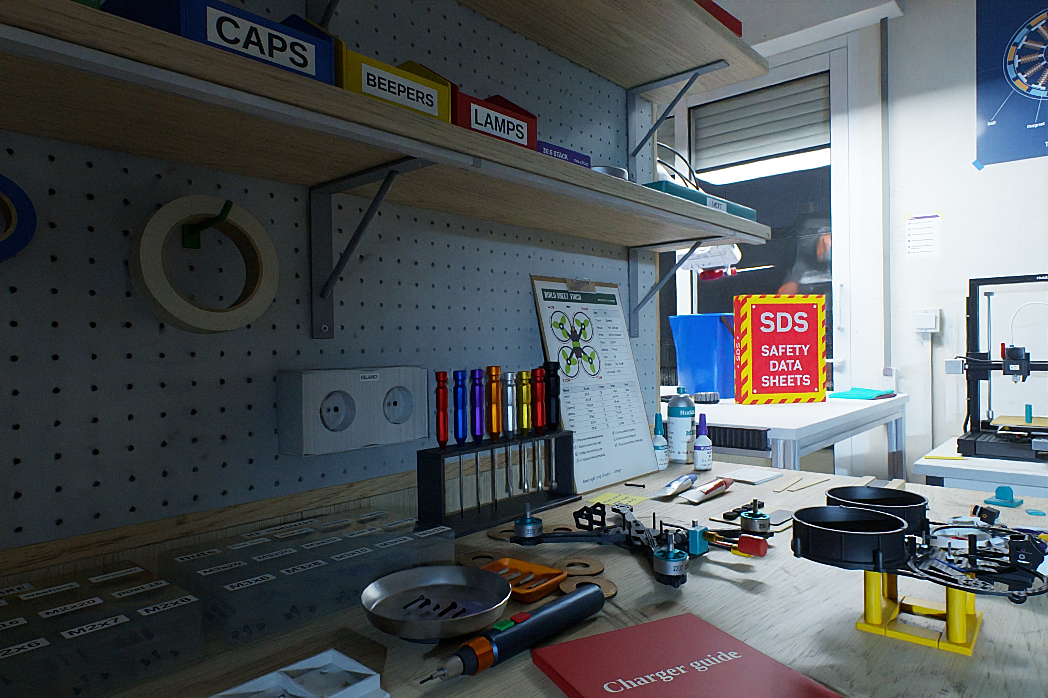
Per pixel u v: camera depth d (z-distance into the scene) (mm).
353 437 642
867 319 2319
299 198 650
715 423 1461
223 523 592
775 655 421
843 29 2323
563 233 952
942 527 504
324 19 648
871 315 2311
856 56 2332
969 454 1778
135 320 540
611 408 970
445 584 524
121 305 532
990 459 1733
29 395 486
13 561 478
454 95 562
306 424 604
